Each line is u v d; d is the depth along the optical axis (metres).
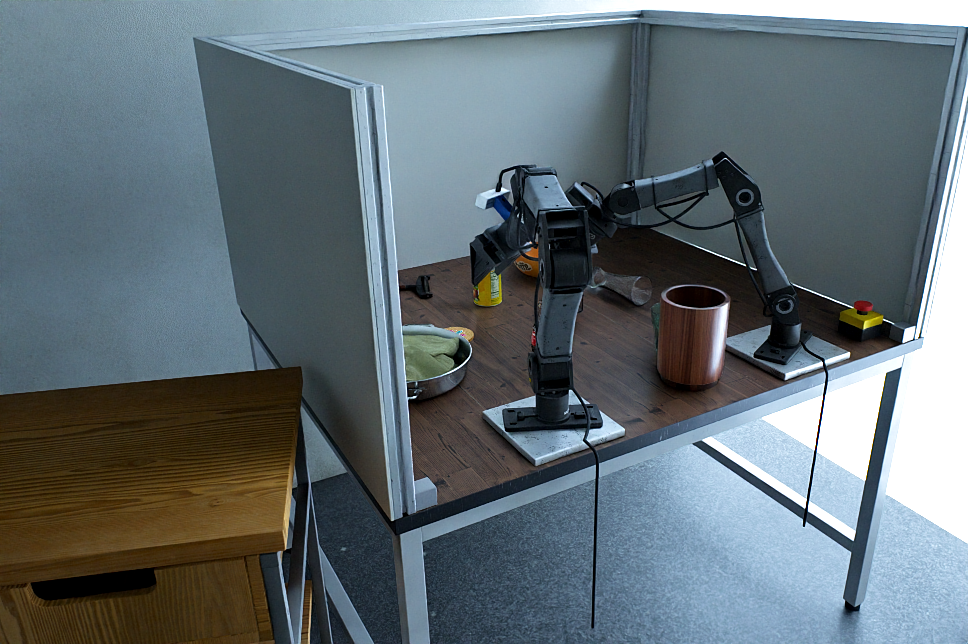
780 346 1.845
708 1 2.957
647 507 2.707
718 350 1.679
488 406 1.679
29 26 2.040
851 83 1.952
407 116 2.287
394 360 1.241
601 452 1.526
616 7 2.791
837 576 2.383
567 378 1.553
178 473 1.224
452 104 2.340
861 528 2.159
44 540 1.087
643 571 2.426
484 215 2.519
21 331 2.278
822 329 1.975
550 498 2.767
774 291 1.786
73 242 2.260
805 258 2.190
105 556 1.064
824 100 2.029
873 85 1.902
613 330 2.004
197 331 2.510
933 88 1.776
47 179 2.177
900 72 1.836
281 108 1.381
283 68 1.317
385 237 1.159
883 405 2.012
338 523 2.675
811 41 2.025
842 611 2.256
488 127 2.421
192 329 2.500
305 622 1.630
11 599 1.063
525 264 2.295
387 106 2.248
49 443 1.312
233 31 2.261
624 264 2.432
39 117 2.119
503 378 1.789
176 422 1.362
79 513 1.140
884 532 2.557
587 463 1.518
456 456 1.512
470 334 1.990
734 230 2.401
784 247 2.247
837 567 2.418
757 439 3.066
